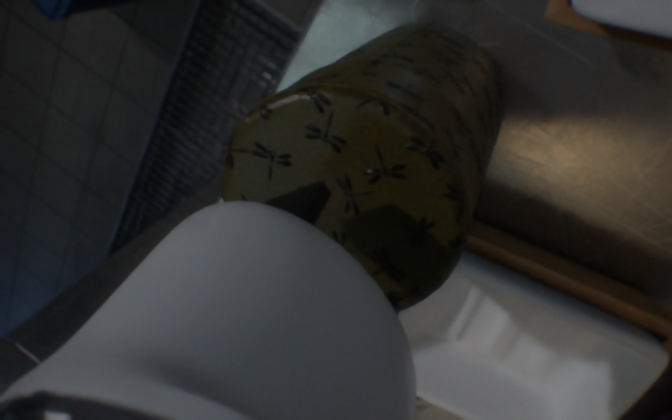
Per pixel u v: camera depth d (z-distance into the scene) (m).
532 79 0.227
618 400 0.228
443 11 0.228
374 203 0.149
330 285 0.097
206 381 0.070
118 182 1.649
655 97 0.211
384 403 0.095
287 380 0.079
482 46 0.228
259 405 0.073
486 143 0.183
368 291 0.105
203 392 0.066
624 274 0.250
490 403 0.265
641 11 0.160
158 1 1.305
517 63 0.226
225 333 0.079
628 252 0.245
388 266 0.157
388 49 0.182
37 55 1.538
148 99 1.457
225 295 0.084
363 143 0.142
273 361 0.079
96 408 0.061
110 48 1.426
